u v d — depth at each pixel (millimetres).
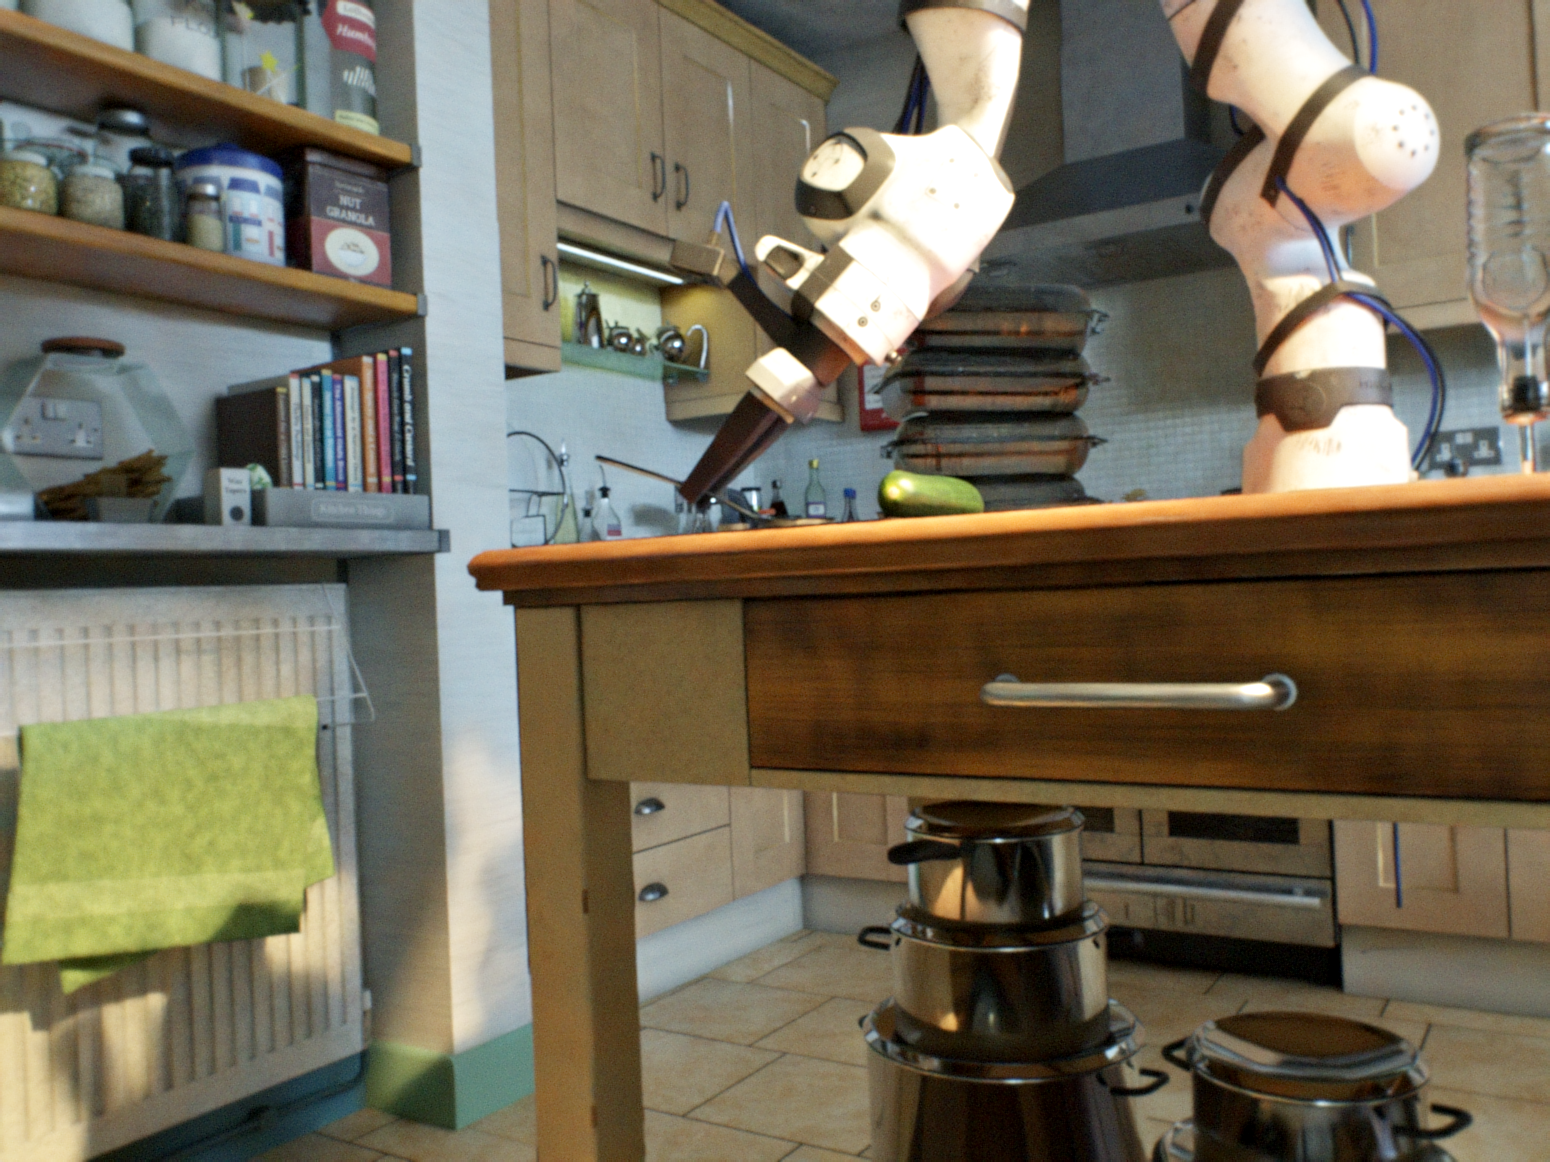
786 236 3648
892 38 3779
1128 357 3415
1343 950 2631
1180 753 757
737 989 2838
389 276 2156
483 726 2251
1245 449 1282
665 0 3210
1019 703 765
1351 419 1194
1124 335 3421
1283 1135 976
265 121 1951
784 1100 2207
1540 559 651
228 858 1787
